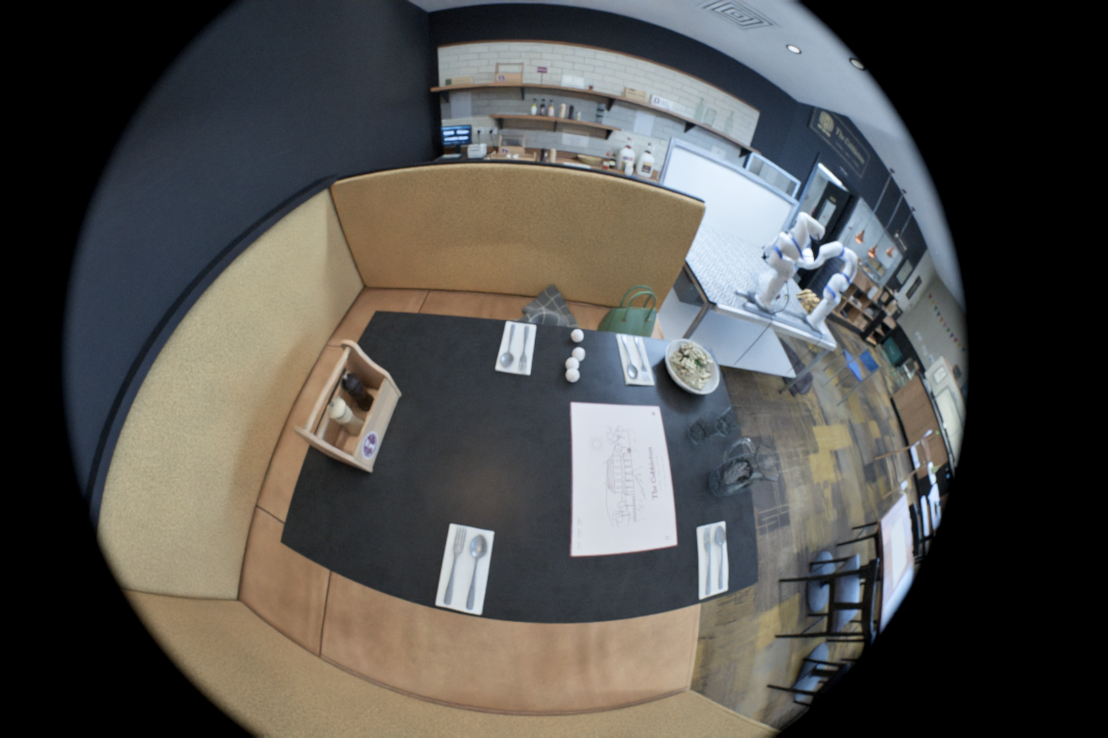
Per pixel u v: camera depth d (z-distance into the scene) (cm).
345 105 87.1
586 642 52.3
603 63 133.2
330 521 49.7
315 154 85.2
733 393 161.6
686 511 54.0
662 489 58.3
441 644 51.0
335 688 24.6
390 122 134.5
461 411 71.7
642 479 60.3
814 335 103.1
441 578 45.1
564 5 88.2
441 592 43.0
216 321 52.6
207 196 38.8
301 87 53.6
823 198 167.9
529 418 71.1
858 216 220.9
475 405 73.0
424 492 57.7
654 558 47.5
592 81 150.9
